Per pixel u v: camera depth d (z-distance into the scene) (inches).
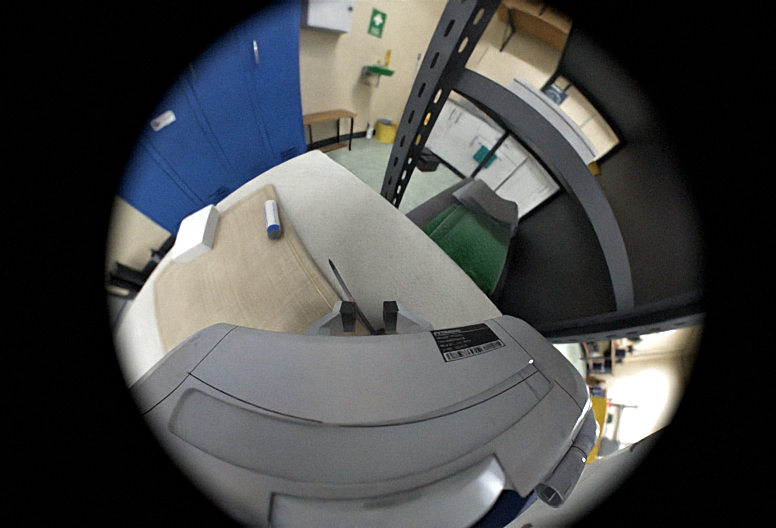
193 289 2.08
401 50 18.87
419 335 2.47
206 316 2.19
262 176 4.84
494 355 1.97
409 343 2.24
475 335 2.47
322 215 5.38
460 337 2.42
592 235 8.56
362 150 52.30
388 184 9.05
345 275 4.95
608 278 5.31
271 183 4.94
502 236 18.80
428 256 6.36
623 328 2.81
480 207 23.03
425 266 6.13
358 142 54.37
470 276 15.36
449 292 6.09
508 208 24.63
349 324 3.55
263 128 14.77
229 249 3.29
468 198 23.99
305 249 4.71
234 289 3.07
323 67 14.83
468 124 42.51
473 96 3.33
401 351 2.06
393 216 6.51
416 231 6.63
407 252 6.08
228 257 3.21
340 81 23.16
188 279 2.00
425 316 5.39
